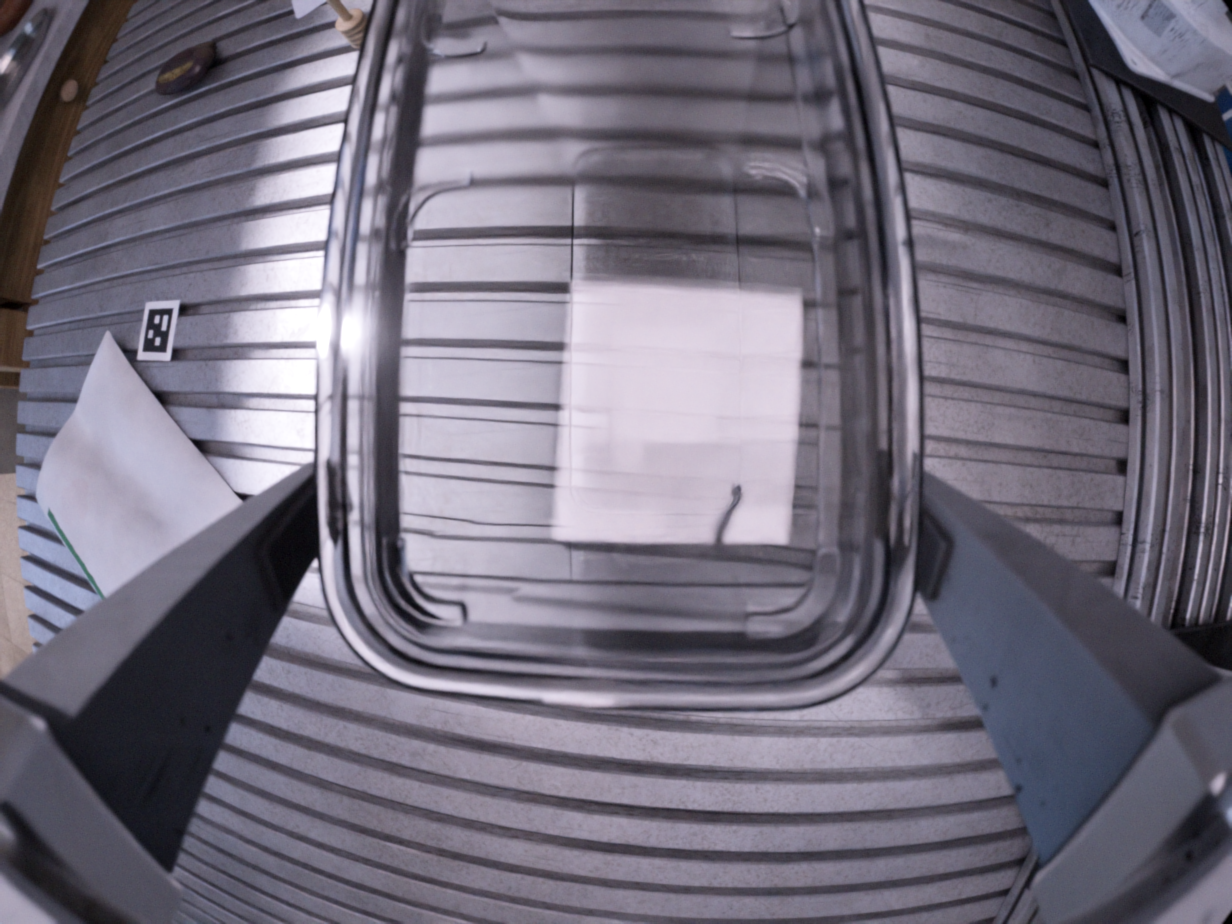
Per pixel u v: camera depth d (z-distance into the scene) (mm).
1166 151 220
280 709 325
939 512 82
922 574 84
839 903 285
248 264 320
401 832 318
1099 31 210
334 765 322
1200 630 217
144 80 337
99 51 467
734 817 299
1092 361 270
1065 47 248
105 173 342
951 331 283
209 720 61
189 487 321
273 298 328
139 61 340
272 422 319
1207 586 221
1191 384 238
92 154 346
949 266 271
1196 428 237
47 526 357
